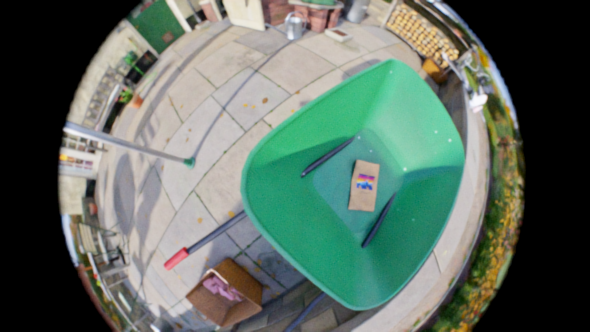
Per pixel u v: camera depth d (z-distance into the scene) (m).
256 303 0.553
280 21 0.921
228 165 0.837
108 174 0.846
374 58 0.916
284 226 0.291
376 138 0.507
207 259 0.790
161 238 0.799
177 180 0.832
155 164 0.843
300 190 0.439
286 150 0.324
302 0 0.534
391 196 0.490
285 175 0.373
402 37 0.884
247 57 0.909
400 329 0.600
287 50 0.913
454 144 0.293
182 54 0.957
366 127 0.509
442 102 0.740
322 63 0.898
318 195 0.486
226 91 0.879
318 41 0.927
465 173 0.271
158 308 0.703
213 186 0.828
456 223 0.258
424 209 0.346
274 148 0.290
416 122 0.386
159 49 0.894
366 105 0.419
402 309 0.237
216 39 0.958
